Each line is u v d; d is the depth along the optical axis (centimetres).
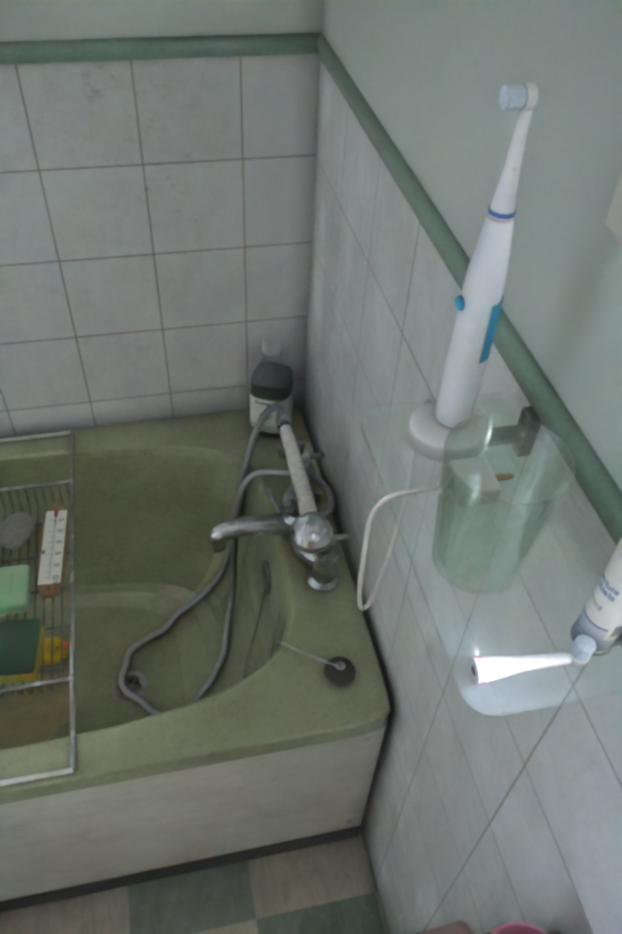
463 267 67.9
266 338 136.4
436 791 99.2
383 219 90.9
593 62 46.6
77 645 162.6
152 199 120.1
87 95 107.2
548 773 65.4
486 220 44.6
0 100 105.4
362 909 143.3
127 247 125.1
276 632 131.8
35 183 114.5
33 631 119.4
